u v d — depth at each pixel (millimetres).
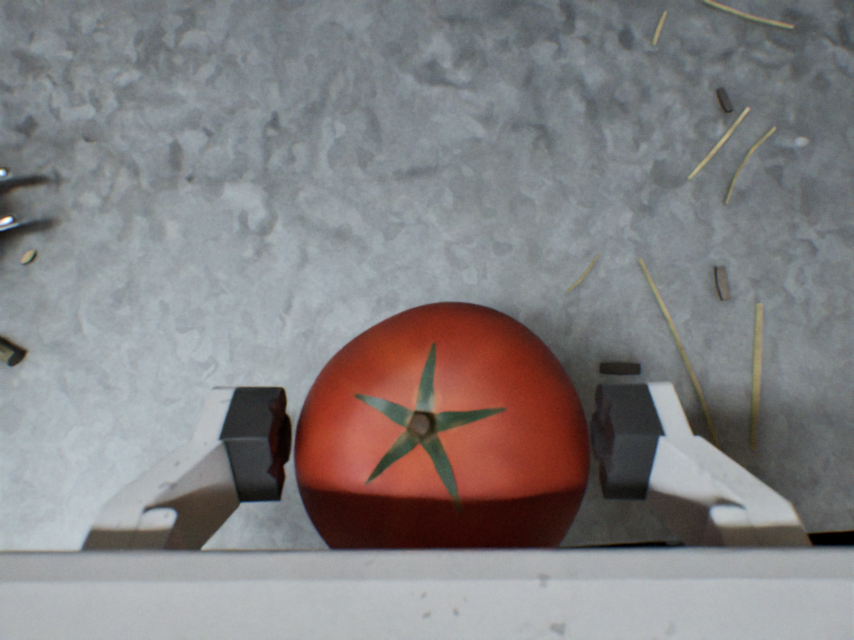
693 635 94
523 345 149
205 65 293
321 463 145
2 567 105
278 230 274
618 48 294
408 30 297
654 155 281
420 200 277
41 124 287
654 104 287
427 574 102
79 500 248
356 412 145
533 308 265
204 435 138
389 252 271
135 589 101
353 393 146
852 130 283
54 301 268
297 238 273
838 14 297
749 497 121
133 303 267
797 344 260
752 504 120
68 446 253
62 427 255
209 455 134
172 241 273
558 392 147
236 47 296
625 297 266
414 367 145
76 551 108
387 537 139
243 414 143
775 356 259
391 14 299
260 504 247
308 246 272
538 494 139
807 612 96
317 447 146
